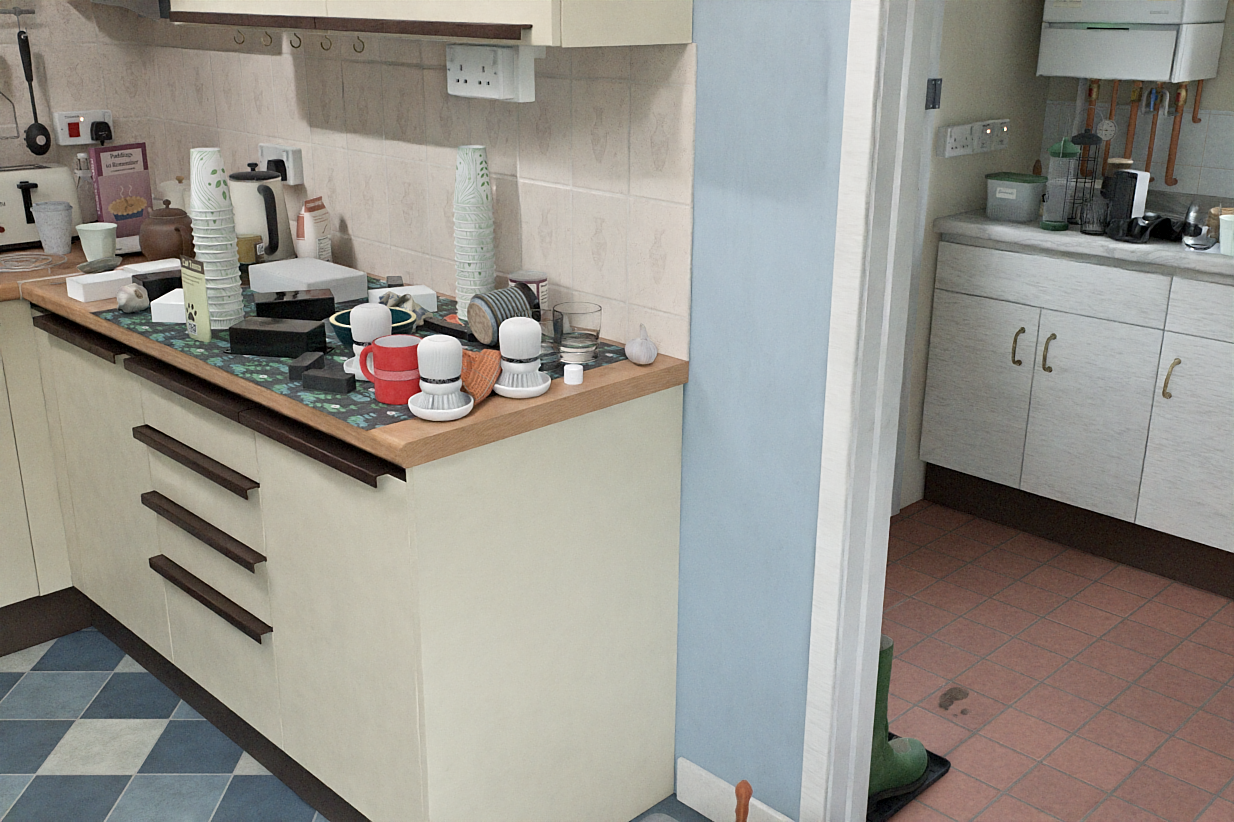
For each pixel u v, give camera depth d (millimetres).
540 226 2384
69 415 2767
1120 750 2646
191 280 2265
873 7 1759
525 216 2409
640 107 2128
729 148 2019
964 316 3629
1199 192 3653
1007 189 3532
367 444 1841
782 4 1884
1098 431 3415
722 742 2354
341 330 2135
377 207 2764
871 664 2175
